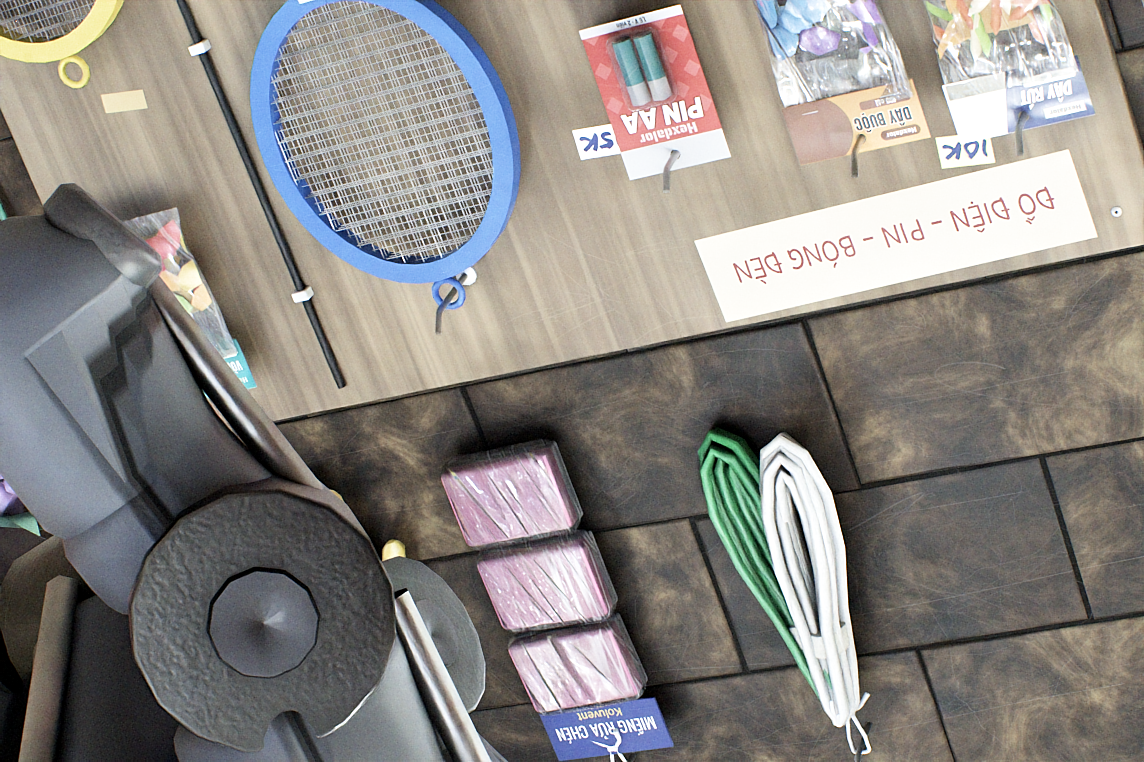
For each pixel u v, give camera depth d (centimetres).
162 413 13.5
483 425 212.7
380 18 191.2
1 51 202.4
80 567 13.7
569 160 195.9
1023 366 193.9
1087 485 196.8
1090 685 204.8
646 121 188.2
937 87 183.3
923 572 205.3
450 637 17.6
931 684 210.0
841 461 202.9
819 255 192.6
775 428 203.5
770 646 213.5
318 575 13.4
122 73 205.5
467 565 219.8
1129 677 203.3
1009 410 196.0
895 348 196.8
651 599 215.1
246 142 204.7
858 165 188.2
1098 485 196.4
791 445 196.9
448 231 202.4
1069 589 201.5
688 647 216.1
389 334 208.7
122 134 208.3
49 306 13.1
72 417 13.2
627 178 195.0
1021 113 178.1
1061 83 175.9
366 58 197.6
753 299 196.2
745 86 188.2
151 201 210.4
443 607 17.8
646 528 212.0
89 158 210.5
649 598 215.1
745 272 195.3
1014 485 198.9
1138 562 198.3
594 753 220.9
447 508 217.8
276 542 13.4
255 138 204.3
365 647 13.5
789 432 203.2
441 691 14.2
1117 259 187.3
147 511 13.3
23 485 13.5
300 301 210.1
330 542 13.4
